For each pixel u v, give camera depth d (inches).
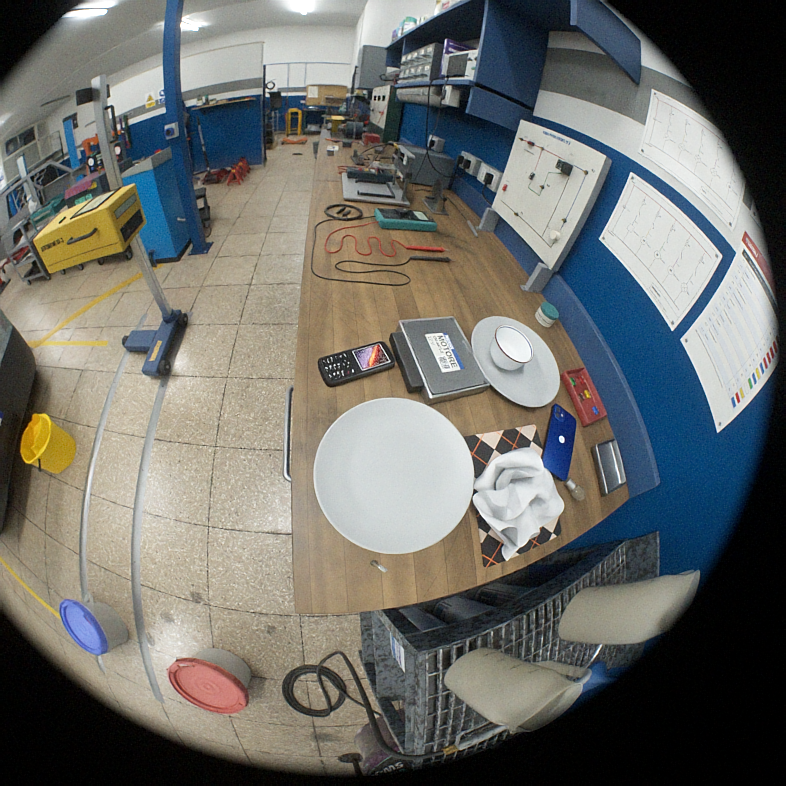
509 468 12.54
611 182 12.92
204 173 146.92
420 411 14.99
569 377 17.96
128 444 42.40
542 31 8.12
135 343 54.35
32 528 20.41
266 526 37.92
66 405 43.69
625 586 6.11
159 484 39.01
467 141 36.74
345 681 18.83
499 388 16.18
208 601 27.00
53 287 71.03
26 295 67.36
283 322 66.40
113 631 12.98
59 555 20.53
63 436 34.88
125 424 44.90
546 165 19.07
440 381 15.90
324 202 33.25
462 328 20.35
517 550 9.99
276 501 40.97
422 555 10.44
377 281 22.97
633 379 13.68
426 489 12.44
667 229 8.27
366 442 13.96
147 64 135.78
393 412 14.99
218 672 13.02
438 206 33.63
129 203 31.19
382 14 62.49
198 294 70.86
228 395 52.80
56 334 56.46
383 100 68.34
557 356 19.49
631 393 13.56
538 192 21.59
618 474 12.08
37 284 72.43
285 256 84.34
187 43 131.62
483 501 11.36
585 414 14.97
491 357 18.35
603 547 11.01
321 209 31.67
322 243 26.25
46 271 27.94
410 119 61.94
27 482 27.13
